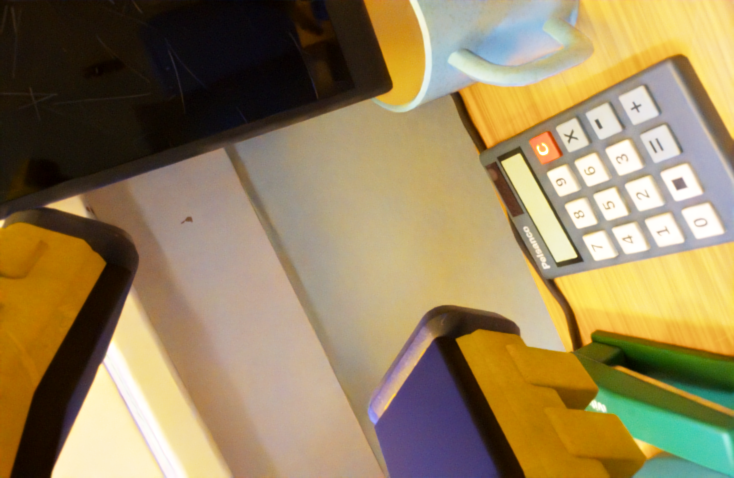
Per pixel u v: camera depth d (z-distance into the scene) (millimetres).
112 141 283
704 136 312
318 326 444
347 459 432
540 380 81
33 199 275
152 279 390
